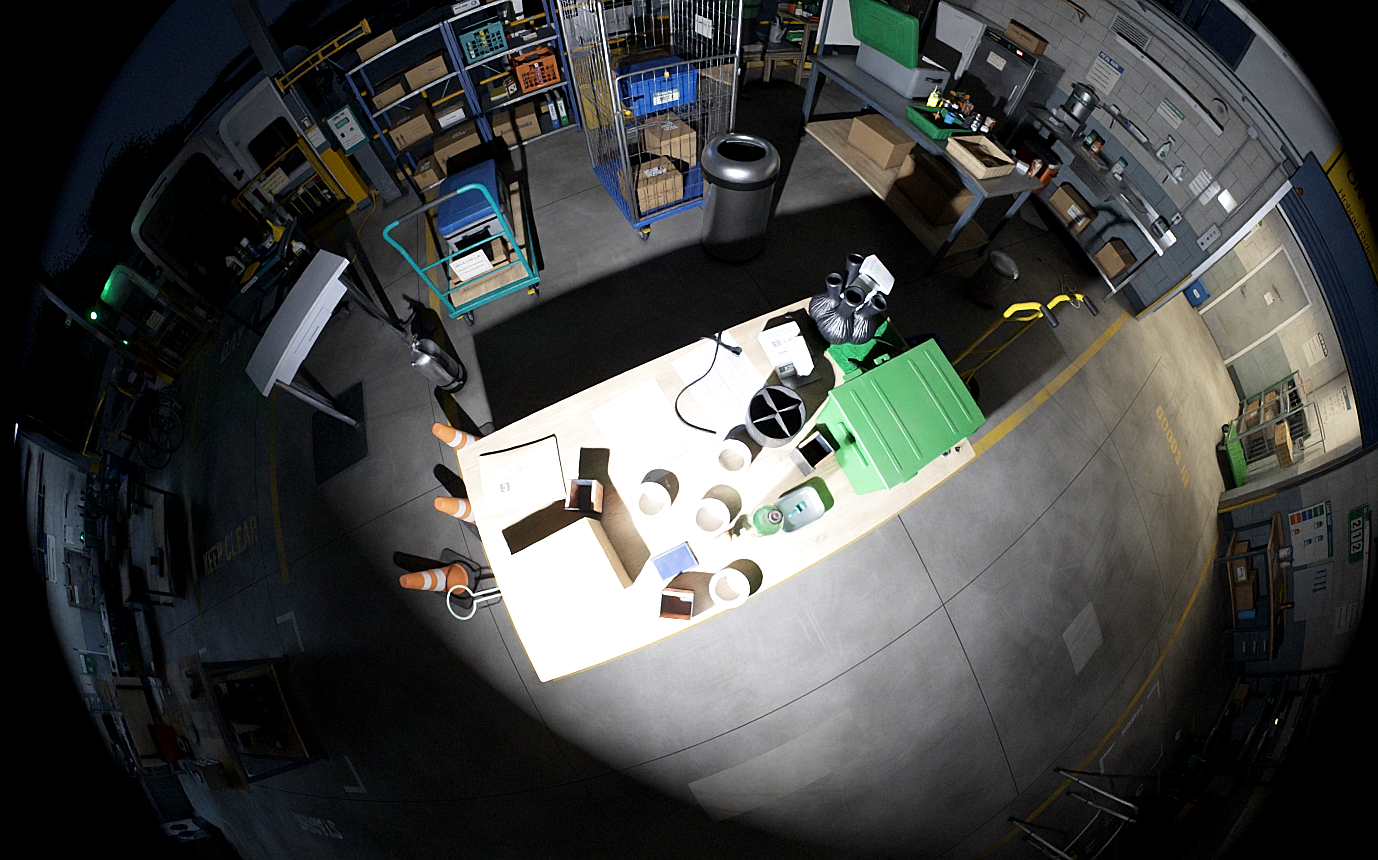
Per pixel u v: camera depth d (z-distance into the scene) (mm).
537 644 924
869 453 904
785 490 1090
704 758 1484
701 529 1050
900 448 909
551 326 2264
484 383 2132
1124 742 1194
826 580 1811
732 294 2355
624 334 2248
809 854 1226
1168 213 1731
